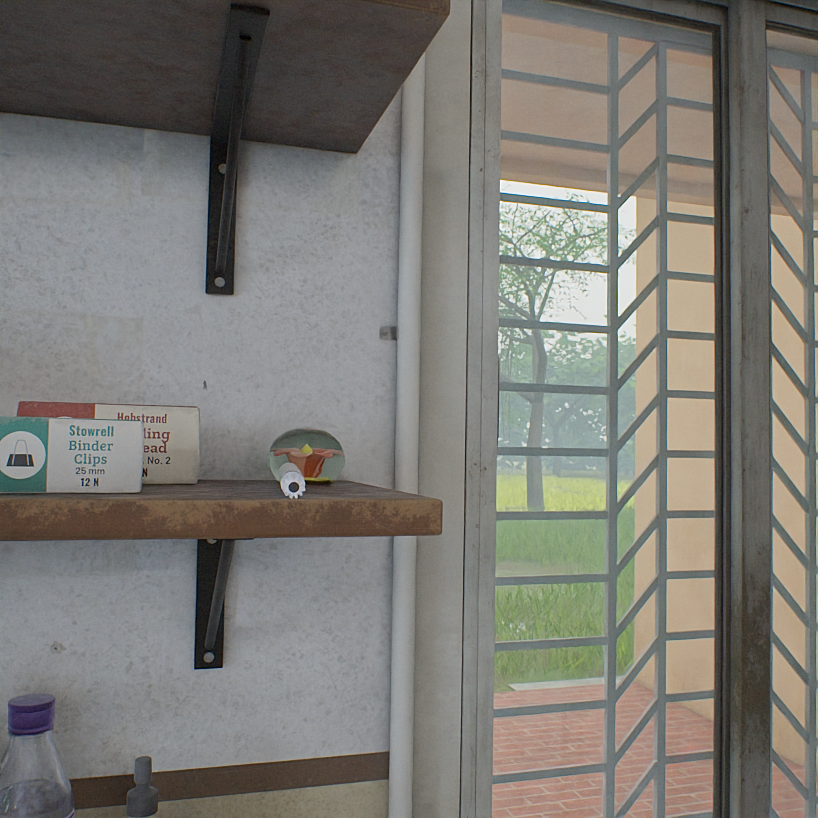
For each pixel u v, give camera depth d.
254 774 0.695
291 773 0.705
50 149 0.670
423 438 0.750
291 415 0.719
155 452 0.586
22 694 0.646
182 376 0.693
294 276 0.725
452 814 0.742
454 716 0.747
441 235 0.764
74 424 0.466
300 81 0.594
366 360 0.741
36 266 0.663
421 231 0.745
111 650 0.667
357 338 0.739
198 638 0.681
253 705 0.698
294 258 0.726
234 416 0.705
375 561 0.735
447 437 0.757
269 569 0.707
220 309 0.705
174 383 0.691
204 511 0.443
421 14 0.499
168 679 0.679
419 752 0.736
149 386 0.685
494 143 0.783
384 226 0.751
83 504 0.425
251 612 0.701
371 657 0.730
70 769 0.654
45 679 0.652
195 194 0.703
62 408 0.568
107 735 0.663
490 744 0.755
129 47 0.546
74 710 0.657
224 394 0.703
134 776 0.613
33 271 0.663
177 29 0.521
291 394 0.720
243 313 0.711
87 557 0.665
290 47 0.543
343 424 0.732
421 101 0.746
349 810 0.718
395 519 0.473
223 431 0.701
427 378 0.754
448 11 0.498
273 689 0.704
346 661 0.723
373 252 0.747
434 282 0.760
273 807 0.699
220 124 0.667
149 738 0.673
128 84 0.603
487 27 0.786
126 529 0.431
